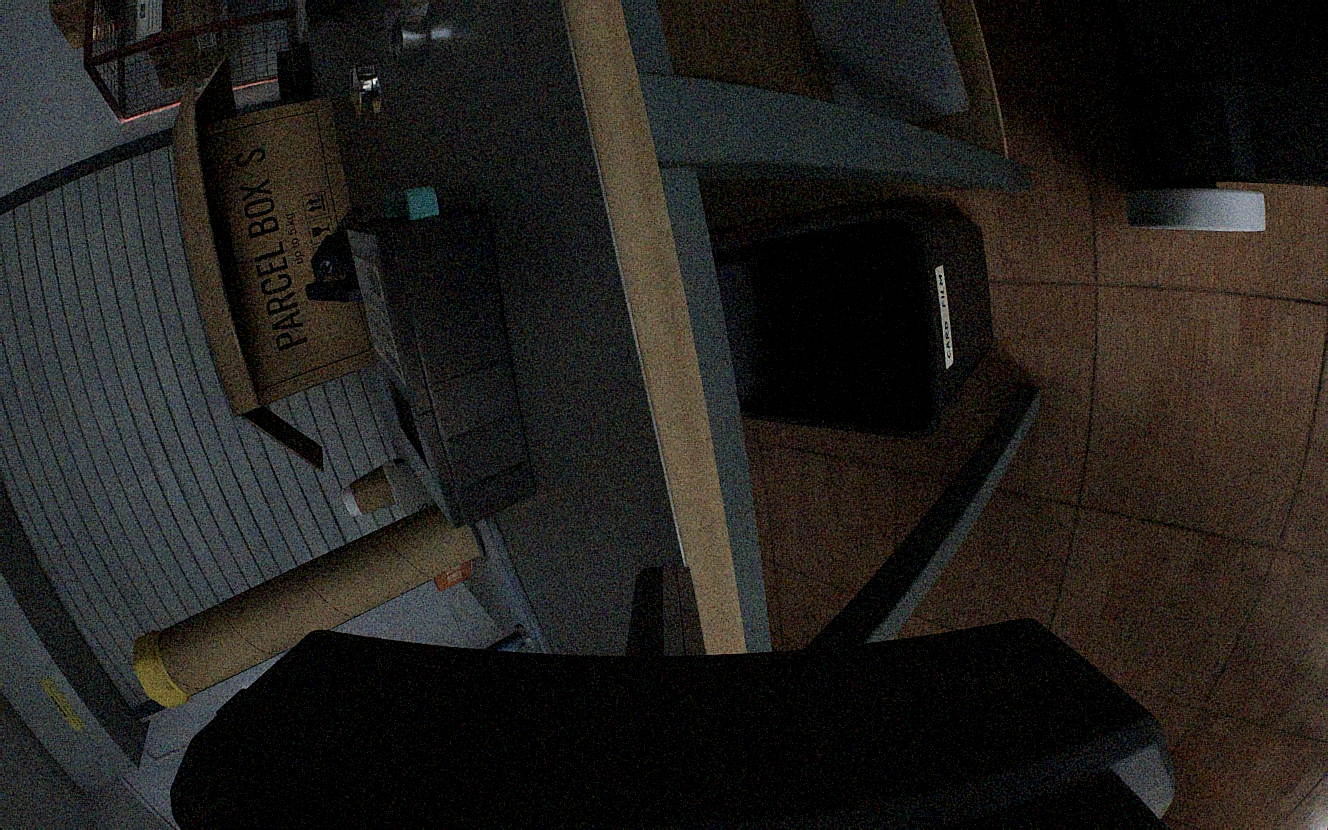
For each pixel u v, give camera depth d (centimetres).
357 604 31.3
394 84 22.2
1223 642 49.4
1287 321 33.7
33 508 93.6
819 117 22.6
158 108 104.9
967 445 86.8
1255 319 38.1
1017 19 48.8
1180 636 57.0
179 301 127.3
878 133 26.6
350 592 30.8
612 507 18.6
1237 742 45.2
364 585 31.5
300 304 41.0
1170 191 34.2
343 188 41.9
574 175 12.9
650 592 9.6
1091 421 65.5
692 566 16.5
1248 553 44.9
